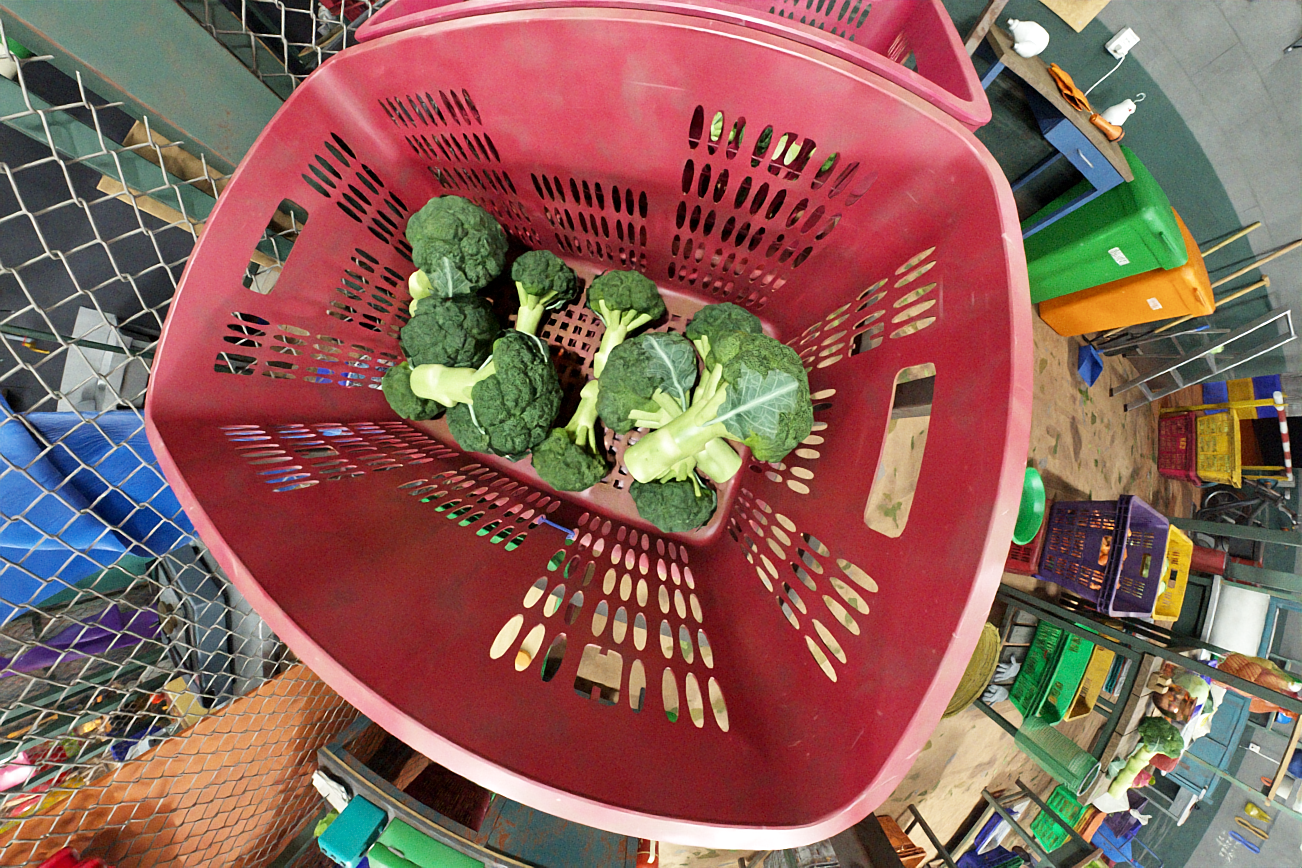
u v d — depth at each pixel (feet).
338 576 0.381
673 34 0.400
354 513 0.556
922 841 2.557
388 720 0.239
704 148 0.664
